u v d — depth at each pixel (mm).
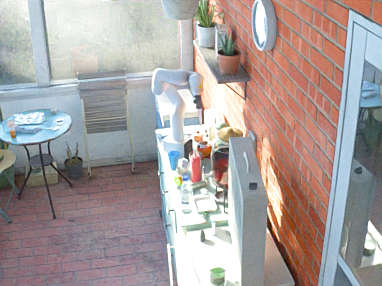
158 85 3086
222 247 2465
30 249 3606
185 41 4414
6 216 3848
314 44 1878
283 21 2186
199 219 2632
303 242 2191
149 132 4684
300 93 2066
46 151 4499
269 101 2481
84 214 4027
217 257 2398
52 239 3726
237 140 2398
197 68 4343
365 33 1501
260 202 1994
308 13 1900
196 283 2242
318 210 1991
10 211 4013
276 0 2244
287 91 2225
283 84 2258
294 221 2283
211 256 2404
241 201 2042
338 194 1802
